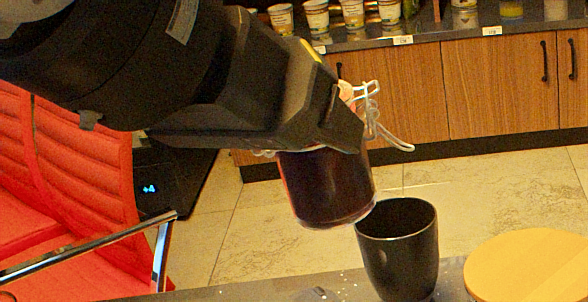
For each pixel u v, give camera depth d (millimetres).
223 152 3046
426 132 2729
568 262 667
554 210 2526
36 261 1191
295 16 2807
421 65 2584
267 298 831
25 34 260
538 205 2557
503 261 673
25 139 1653
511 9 2681
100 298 1459
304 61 379
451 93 2658
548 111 2745
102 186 1405
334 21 2705
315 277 858
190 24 308
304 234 2488
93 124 312
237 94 348
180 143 414
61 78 276
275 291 840
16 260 1583
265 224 2556
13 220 1761
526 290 638
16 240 1711
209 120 371
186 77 319
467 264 672
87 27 265
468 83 2645
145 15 284
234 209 2657
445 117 2706
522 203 2572
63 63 269
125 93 302
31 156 1677
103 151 1371
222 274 2328
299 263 2353
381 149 2807
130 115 318
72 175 1480
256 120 369
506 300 628
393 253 732
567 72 2668
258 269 2339
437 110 2687
